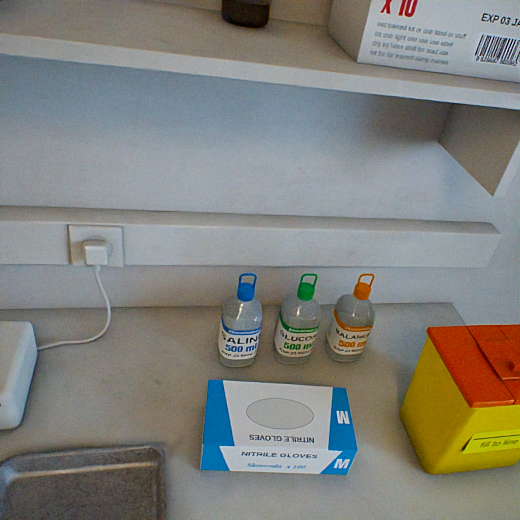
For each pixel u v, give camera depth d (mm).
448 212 1028
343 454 754
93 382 849
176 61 509
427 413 799
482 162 787
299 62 557
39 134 761
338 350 964
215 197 893
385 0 562
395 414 905
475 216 1051
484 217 1058
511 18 604
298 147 865
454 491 801
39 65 702
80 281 947
